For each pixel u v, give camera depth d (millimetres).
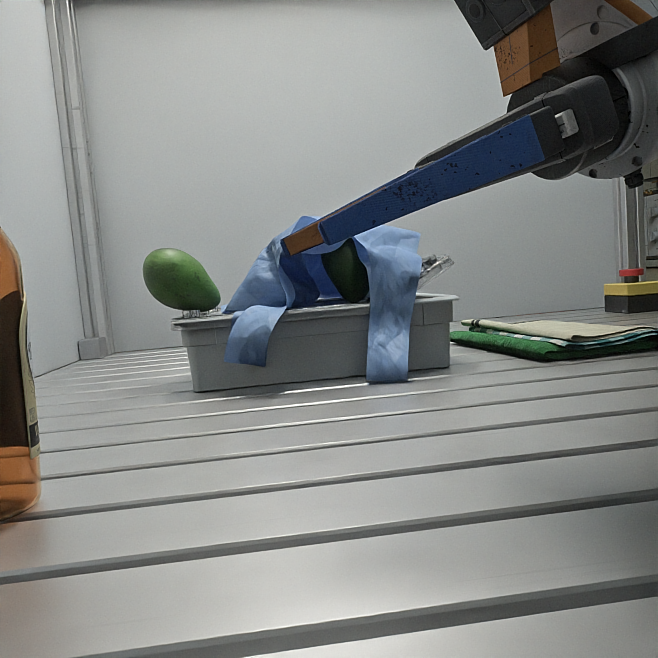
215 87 1008
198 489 285
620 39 265
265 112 1021
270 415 432
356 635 166
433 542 209
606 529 207
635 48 263
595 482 252
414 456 308
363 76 1034
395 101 1043
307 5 1014
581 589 173
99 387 639
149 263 585
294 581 189
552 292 1103
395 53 1037
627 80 273
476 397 435
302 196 1039
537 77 278
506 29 282
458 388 477
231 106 1014
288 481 285
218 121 1013
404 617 167
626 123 281
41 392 637
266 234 1037
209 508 259
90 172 983
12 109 776
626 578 175
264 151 1026
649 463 269
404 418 390
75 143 962
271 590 185
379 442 348
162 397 545
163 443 377
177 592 189
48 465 349
